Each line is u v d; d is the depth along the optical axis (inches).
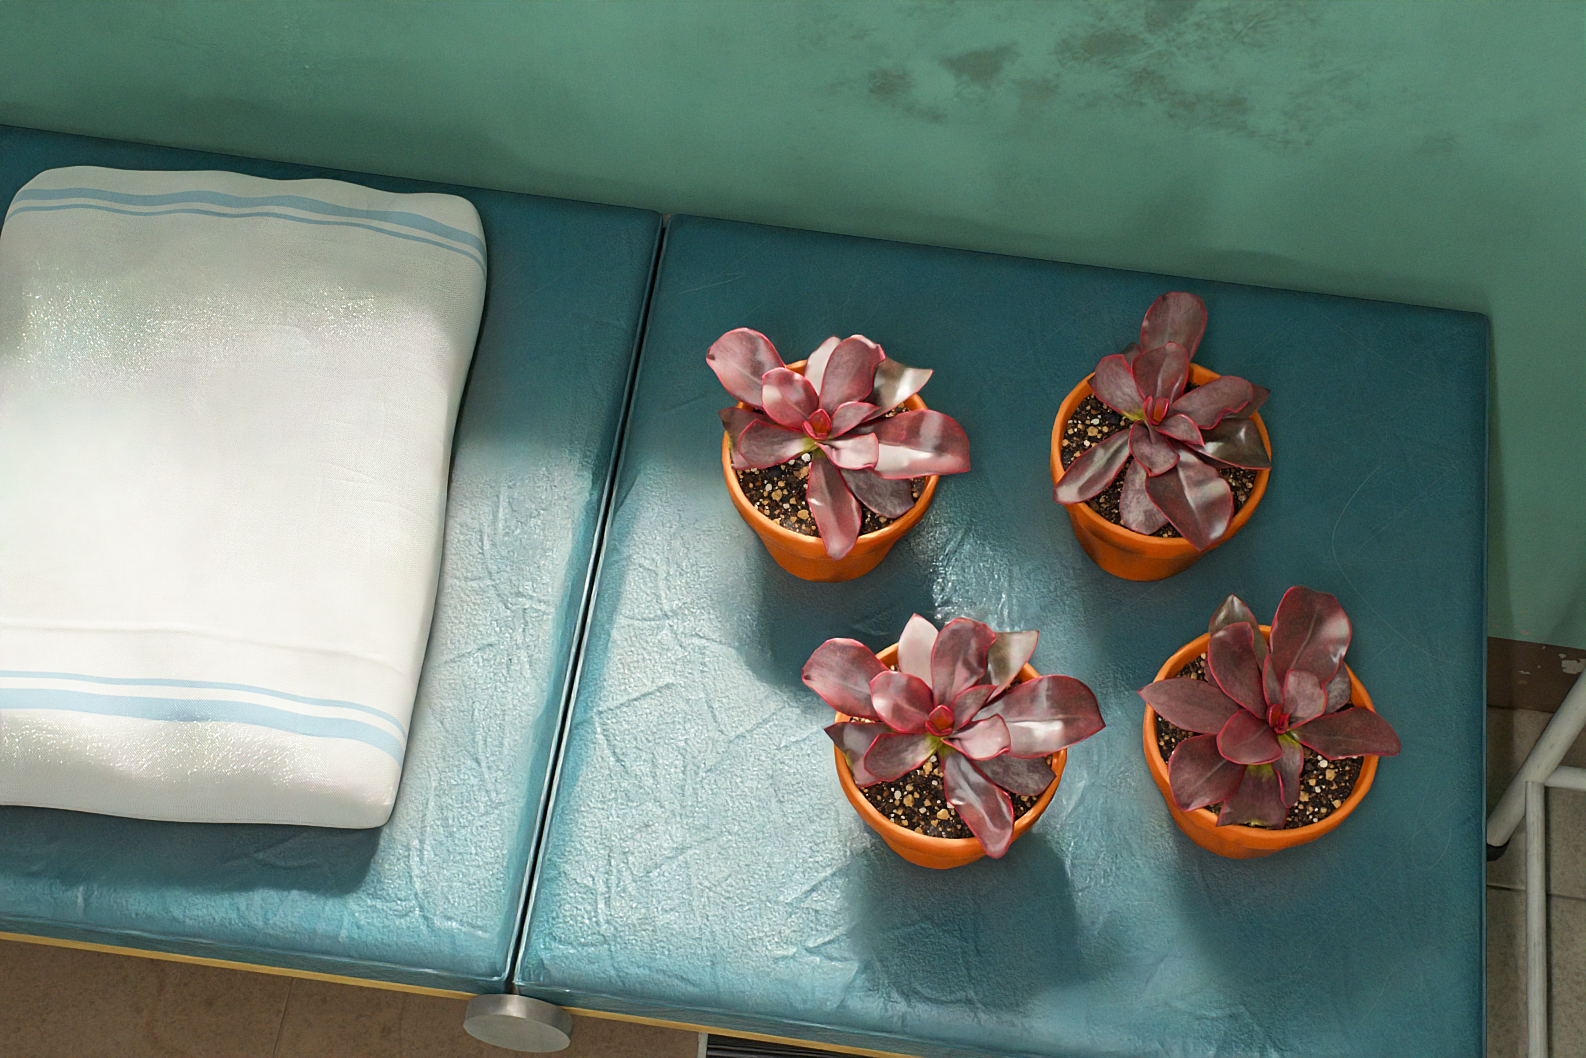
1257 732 63.87
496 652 70.76
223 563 67.31
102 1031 93.73
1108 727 70.10
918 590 72.07
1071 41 71.21
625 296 76.63
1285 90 71.76
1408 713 70.39
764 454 68.22
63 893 67.21
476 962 66.54
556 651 70.87
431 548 69.71
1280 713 64.47
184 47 77.04
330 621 66.92
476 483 73.35
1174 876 67.93
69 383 70.16
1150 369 68.87
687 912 67.12
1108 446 69.00
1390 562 72.67
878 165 77.13
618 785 68.84
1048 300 76.78
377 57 76.11
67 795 66.39
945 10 70.83
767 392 68.18
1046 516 73.32
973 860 67.62
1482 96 70.91
